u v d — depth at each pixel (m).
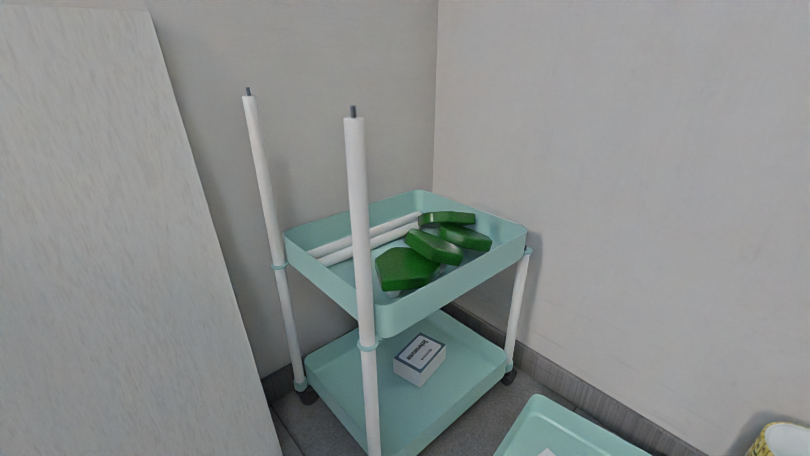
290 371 0.797
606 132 0.589
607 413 0.729
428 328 0.914
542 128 0.667
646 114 0.542
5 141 0.390
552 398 0.802
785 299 0.487
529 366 0.846
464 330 0.848
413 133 0.825
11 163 0.395
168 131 0.482
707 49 0.472
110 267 0.466
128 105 0.451
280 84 0.597
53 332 0.440
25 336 0.425
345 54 0.655
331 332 0.858
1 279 0.405
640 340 0.648
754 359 0.532
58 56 0.405
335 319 0.853
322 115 0.664
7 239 0.403
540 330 0.807
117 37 0.435
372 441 0.533
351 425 0.642
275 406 0.786
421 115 0.823
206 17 0.503
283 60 0.588
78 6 0.420
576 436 0.720
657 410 0.663
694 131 0.506
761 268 0.496
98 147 0.439
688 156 0.519
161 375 0.524
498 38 0.679
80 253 0.445
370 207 0.744
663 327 0.613
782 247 0.474
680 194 0.540
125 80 0.446
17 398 0.429
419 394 0.739
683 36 0.485
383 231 0.723
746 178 0.480
